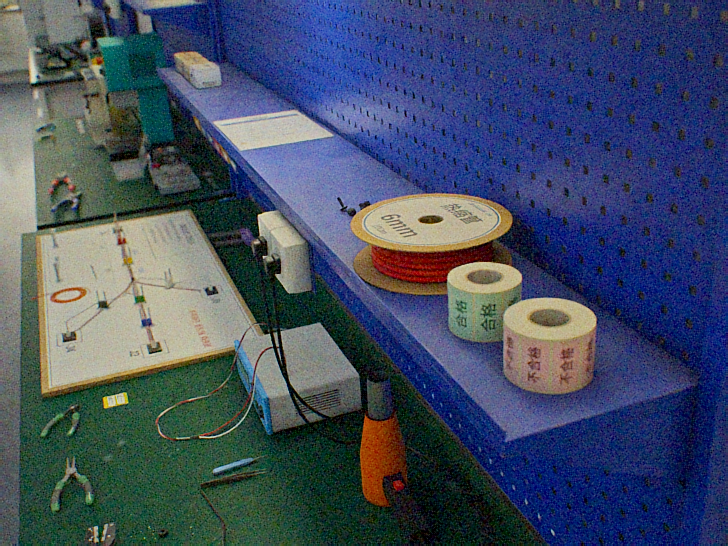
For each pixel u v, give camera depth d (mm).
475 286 924
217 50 2912
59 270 2477
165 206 3039
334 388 1657
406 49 1383
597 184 950
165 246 2604
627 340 917
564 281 1059
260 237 1435
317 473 1536
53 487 1547
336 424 1678
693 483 864
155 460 1605
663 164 837
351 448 1601
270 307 2192
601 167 936
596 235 972
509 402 820
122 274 2419
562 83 976
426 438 1615
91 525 1443
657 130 904
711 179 777
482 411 793
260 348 1793
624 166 897
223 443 1642
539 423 784
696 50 763
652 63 822
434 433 1629
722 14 785
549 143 1028
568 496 1161
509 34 1066
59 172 3515
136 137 3737
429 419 1674
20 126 8023
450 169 1314
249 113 2068
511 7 1048
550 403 814
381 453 1395
